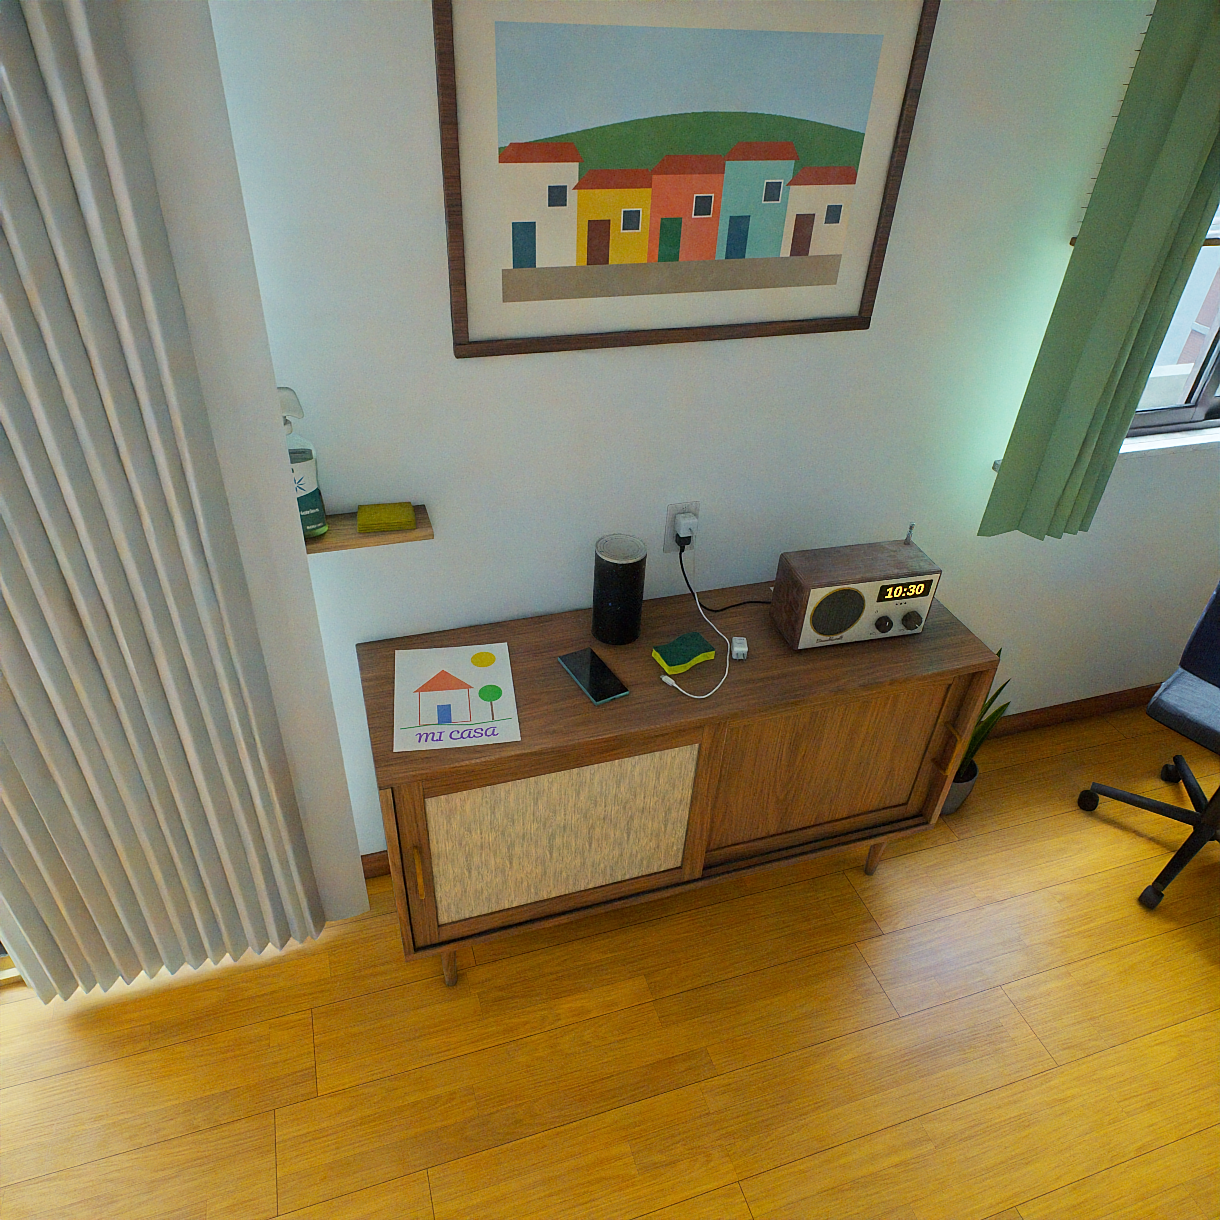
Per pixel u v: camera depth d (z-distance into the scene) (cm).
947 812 240.3
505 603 181.7
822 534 198.2
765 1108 176.5
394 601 172.9
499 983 195.2
